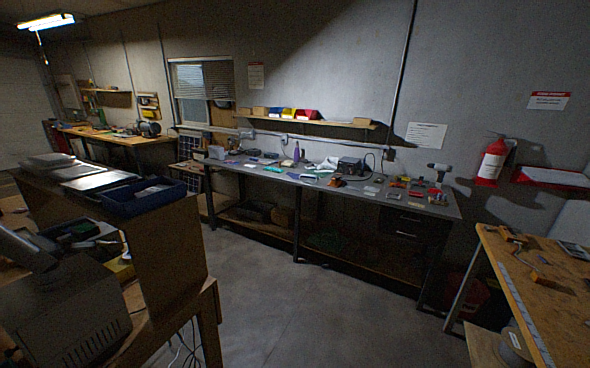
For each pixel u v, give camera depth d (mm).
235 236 2670
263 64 2457
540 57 1518
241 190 3254
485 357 1332
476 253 1389
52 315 528
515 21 1517
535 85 1571
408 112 1976
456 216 1445
